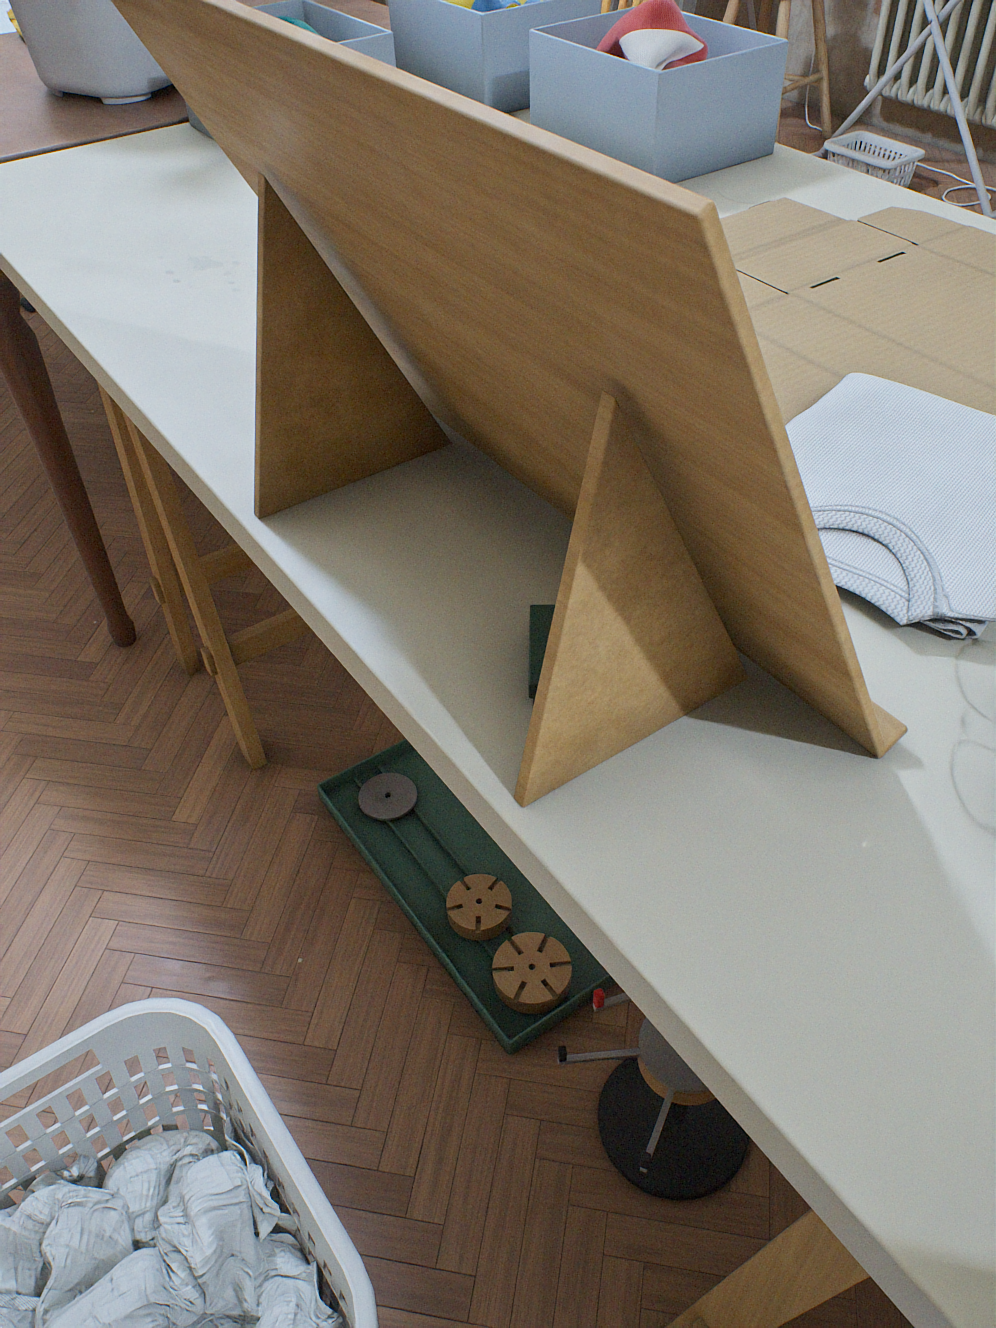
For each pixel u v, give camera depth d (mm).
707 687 516
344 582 602
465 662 551
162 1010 969
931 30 2715
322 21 1187
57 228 999
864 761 495
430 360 593
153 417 741
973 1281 337
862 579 574
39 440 1419
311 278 578
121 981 1259
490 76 1173
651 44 1009
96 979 1262
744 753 500
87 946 1295
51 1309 853
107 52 1229
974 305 823
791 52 3545
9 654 1685
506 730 515
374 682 554
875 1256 353
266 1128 888
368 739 1530
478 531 633
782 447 303
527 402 491
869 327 802
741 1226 1044
